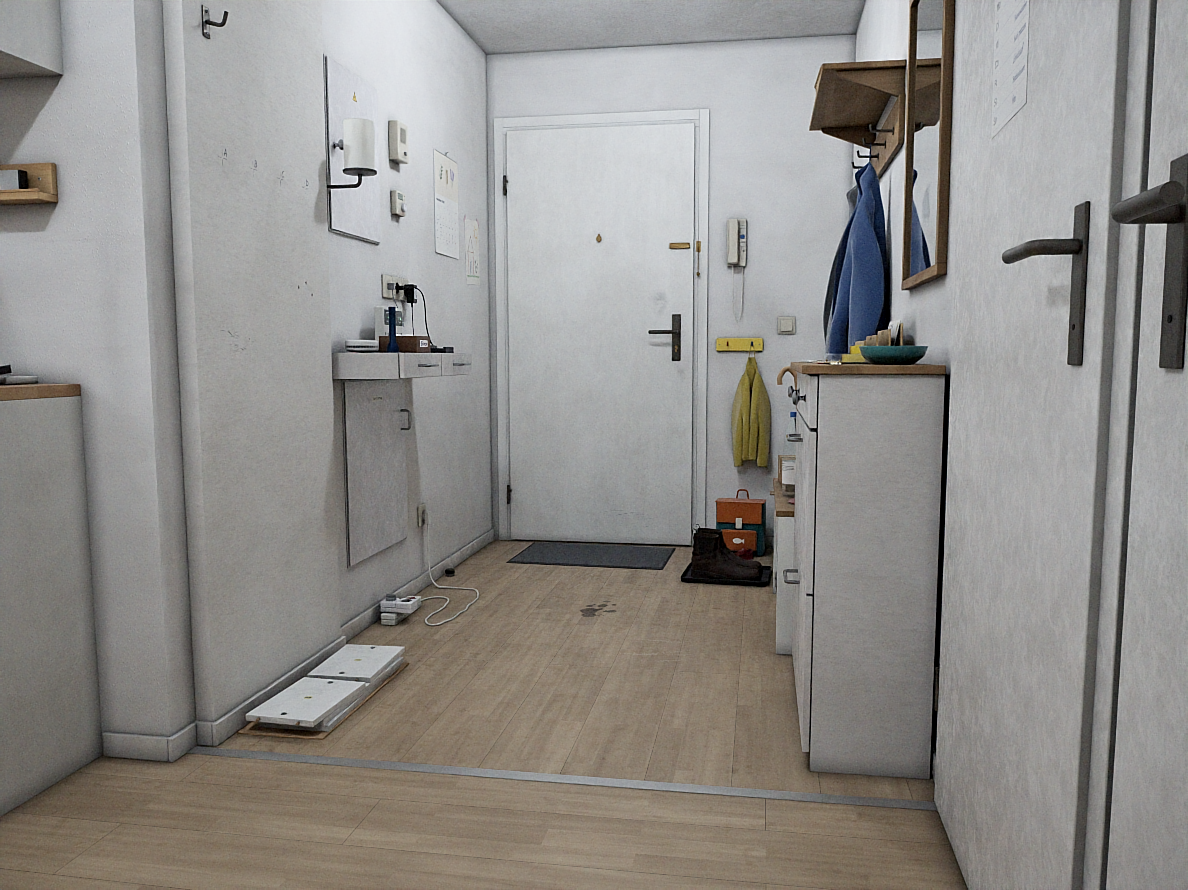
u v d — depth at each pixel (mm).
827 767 2116
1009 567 1406
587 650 3000
